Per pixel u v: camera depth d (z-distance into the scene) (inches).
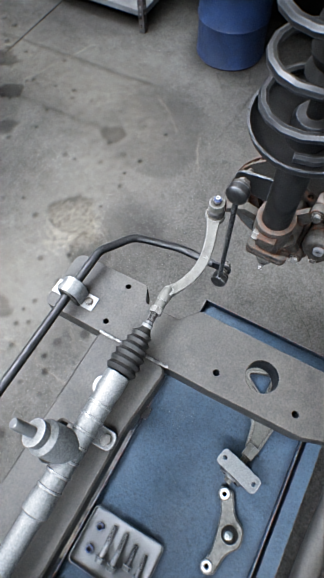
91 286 31.15
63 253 65.96
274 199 22.42
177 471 38.81
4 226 68.43
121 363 25.74
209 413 41.09
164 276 63.85
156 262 64.97
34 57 87.46
